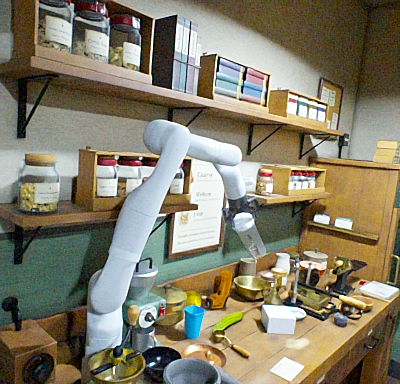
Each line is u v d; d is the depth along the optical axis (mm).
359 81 2758
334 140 2596
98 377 741
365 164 2091
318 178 2146
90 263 1255
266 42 1813
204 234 1666
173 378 952
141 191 881
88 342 924
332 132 1999
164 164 877
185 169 1291
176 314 1285
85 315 1242
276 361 1184
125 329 1139
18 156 1027
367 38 2708
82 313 1232
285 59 1964
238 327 1389
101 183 1036
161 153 876
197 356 1166
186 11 1400
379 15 2646
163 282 1523
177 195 1237
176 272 1584
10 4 954
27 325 1050
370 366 1976
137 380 848
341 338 1376
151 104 1344
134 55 1050
